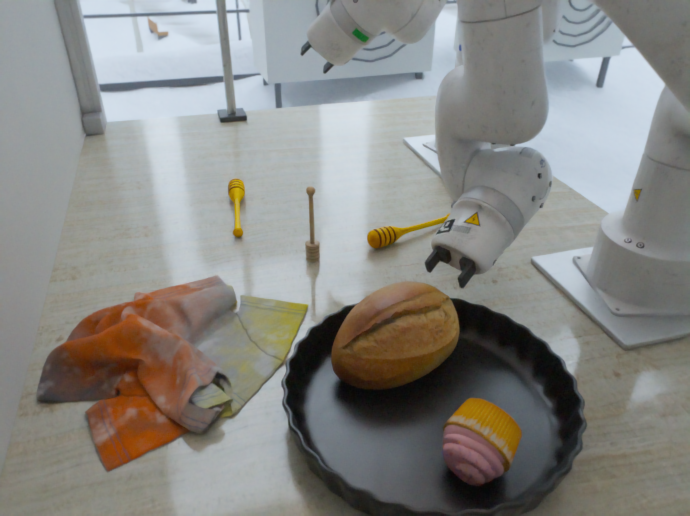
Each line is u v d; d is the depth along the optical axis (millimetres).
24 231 660
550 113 3256
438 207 921
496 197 607
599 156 2987
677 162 603
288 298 708
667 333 644
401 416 542
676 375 600
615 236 678
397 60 3146
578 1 3301
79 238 827
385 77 3306
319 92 3291
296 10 2847
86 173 1020
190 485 482
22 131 717
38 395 556
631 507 469
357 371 545
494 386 577
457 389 573
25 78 773
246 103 3258
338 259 785
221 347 624
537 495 434
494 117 579
